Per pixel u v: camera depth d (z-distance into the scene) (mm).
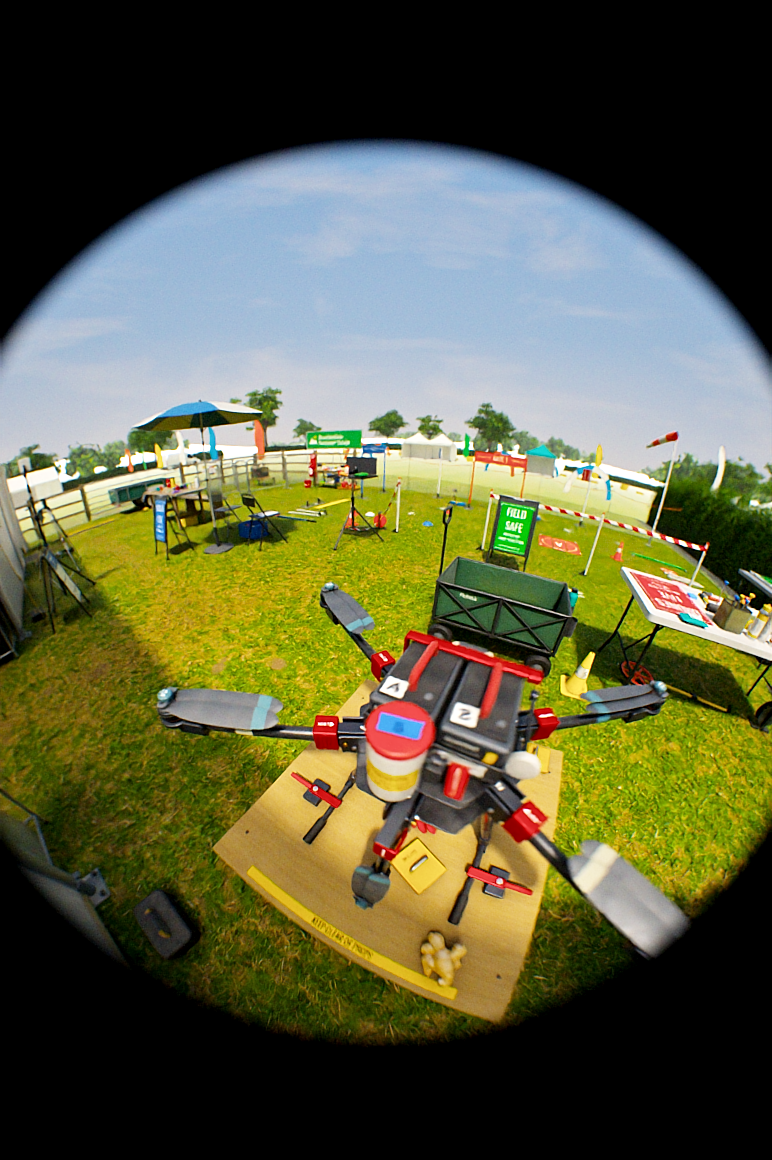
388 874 433
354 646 2056
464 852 563
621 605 2665
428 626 2322
